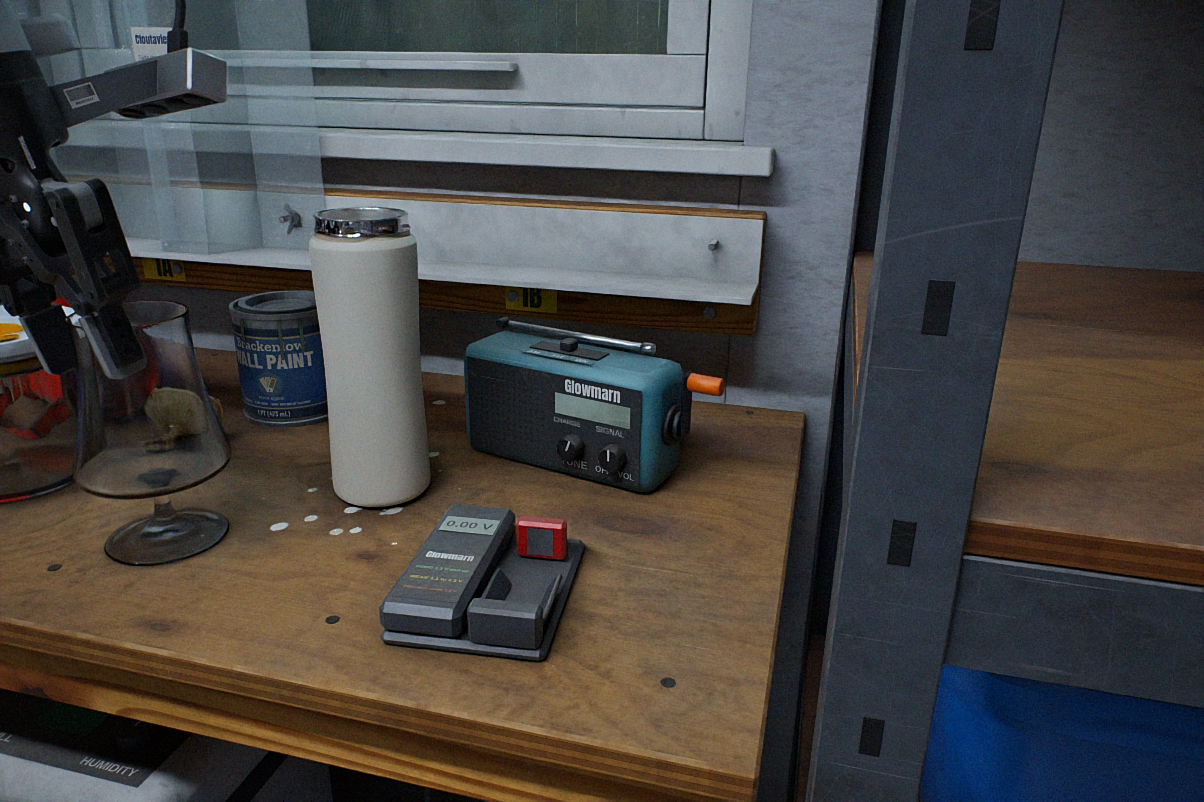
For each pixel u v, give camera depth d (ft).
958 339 0.806
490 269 2.500
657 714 1.352
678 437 2.031
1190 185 2.153
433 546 1.657
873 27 2.220
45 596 1.627
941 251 0.784
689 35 2.491
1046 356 1.395
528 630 1.439
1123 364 1.361
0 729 2.478
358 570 1.730
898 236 0.790
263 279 2.821
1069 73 2.141
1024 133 0.736
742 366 2.611
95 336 1.512
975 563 0.886
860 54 2.248
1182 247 2.203
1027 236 2.288
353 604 1.619
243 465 2.181
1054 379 1.286
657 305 2.501
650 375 1.972
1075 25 2.105
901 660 0.932
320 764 3.000
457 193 2.665
